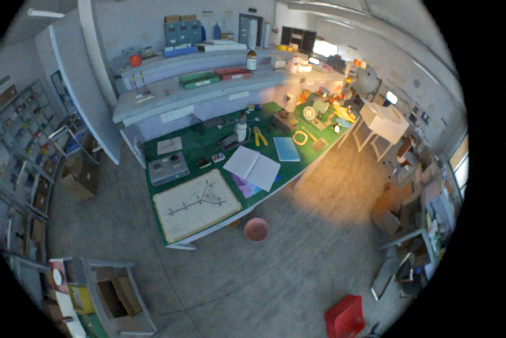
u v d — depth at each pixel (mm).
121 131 548
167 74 809
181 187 693
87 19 245
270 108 1254
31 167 818
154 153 868
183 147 906
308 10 2672
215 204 634
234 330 455
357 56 3260
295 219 1235
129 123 549
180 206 620
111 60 2258
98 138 467
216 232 1188
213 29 3157
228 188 694
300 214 1267
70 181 966
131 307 403
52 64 1198
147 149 892
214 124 1063
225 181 723
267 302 660
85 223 1018
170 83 704
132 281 637
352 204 1230
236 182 728
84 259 355
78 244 788
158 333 291
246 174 746
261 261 970
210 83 669
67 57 216
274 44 4354
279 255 992
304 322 390
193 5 2385
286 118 994
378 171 1515
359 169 1601
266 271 894
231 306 660
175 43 2679
